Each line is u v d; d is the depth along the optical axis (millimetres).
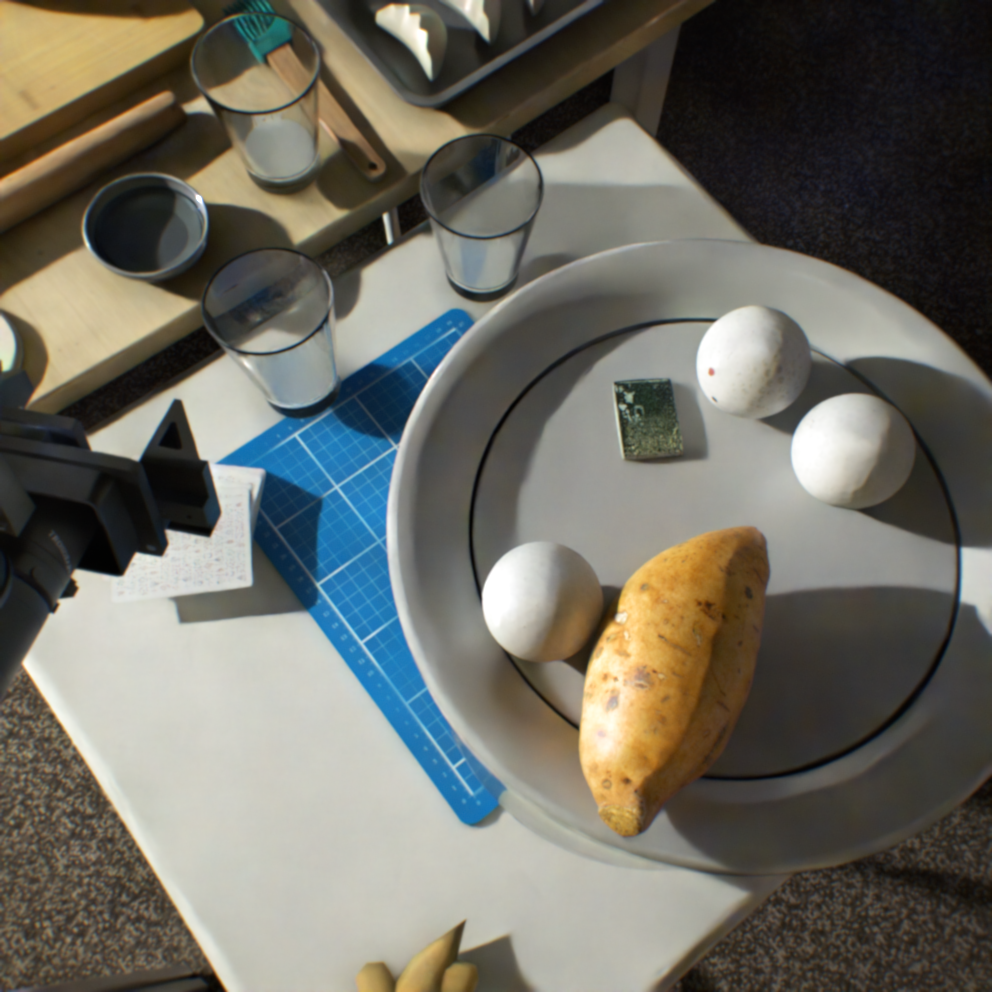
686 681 337
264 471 729
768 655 391
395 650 690
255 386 760
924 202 1700
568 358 434
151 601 702
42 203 770
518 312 426
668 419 420
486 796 659
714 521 410
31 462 498
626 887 645
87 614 698
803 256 437
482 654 382
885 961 1307
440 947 616
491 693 374
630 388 425
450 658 376
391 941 632
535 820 476
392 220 1349
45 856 1329
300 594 702
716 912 642
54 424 507
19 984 1280
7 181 760
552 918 638
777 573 403
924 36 1816
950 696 382
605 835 355
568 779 362
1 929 1300
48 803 1350
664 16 865
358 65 838
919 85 1780
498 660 385
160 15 823
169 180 770
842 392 431
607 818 340
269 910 637
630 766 333
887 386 430
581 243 809
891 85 1780
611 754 336
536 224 814
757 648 357
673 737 333
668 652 340
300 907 638
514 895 642
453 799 658
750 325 394
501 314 425
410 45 829
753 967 1300
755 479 416
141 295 761
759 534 376
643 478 416
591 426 423
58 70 803
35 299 758
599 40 852
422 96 804
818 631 395
